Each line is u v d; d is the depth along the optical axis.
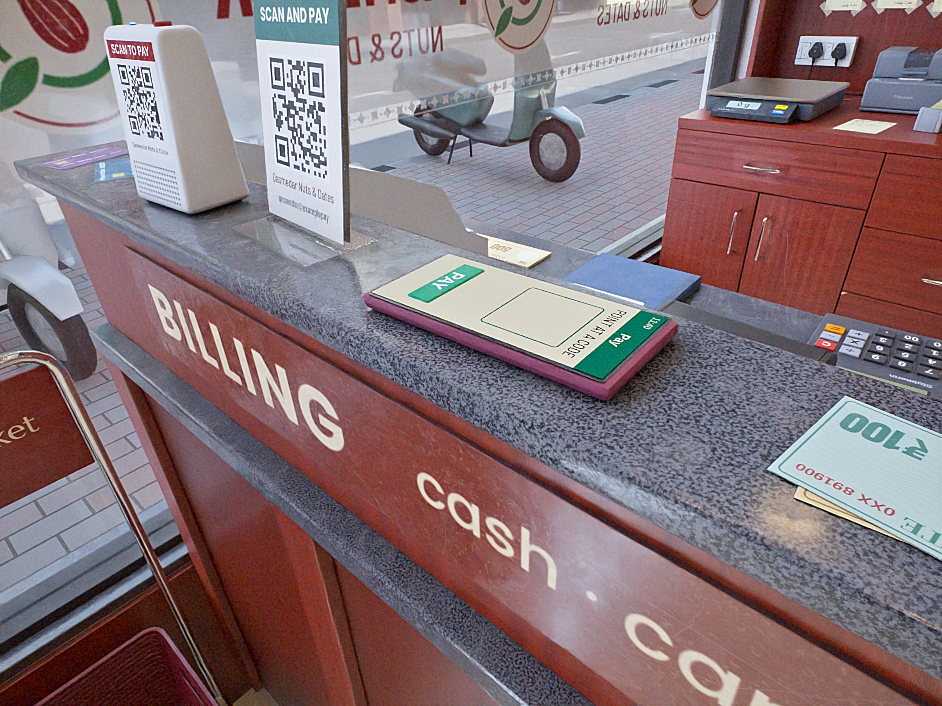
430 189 0.706
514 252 0.956
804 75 2.138
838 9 1.998
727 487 0.219
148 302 0.641
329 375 0.418
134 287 0.667
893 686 0.219
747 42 2.099
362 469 0.447
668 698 0.308
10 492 0.758
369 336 0.321
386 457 0.412
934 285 1.576
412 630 0.504
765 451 0.234
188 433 0.745
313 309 0.350
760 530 0.202
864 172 1.575
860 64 2.019
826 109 1.773
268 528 0.678
